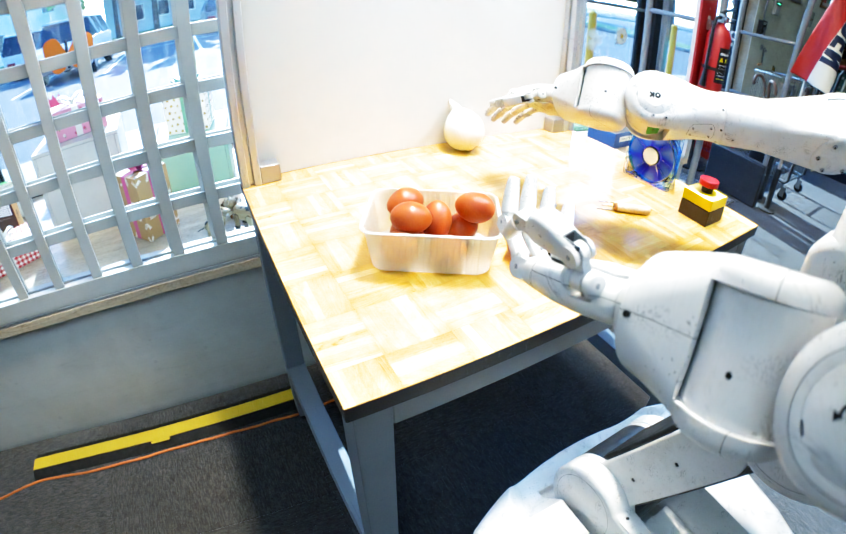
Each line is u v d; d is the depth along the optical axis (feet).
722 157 8.370
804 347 0.472
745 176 7.950
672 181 2.775
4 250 2.613
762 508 1.902
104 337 3.418
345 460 2.959
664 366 0.717
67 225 2.928
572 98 2.061
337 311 1.814
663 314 0.736
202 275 3.543
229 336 4.039
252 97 2.656
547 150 3.382
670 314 0.722
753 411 0.550
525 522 2.072
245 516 3.220
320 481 3.554
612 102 1.901
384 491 1.880
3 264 2.651
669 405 0.703
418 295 1.900
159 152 2.956
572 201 2.645
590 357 4.734
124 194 3.754
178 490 3.347
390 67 2.966
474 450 3.823
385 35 2.827
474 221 2.075
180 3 2.478
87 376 3.495
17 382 3.137
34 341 3.075
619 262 2.099
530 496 2.365
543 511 2.117
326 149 3.074
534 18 3.236
